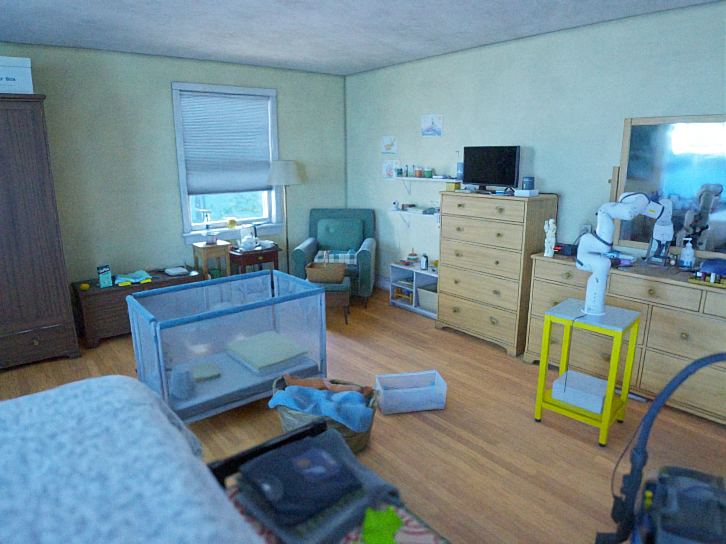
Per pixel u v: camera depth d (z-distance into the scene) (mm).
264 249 4608
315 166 5371
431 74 4401
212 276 4566
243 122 4755
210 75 4433
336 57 4381
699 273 2564
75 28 3145
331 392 2511
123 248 4223
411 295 4605
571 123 3433
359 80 5214
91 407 1329
